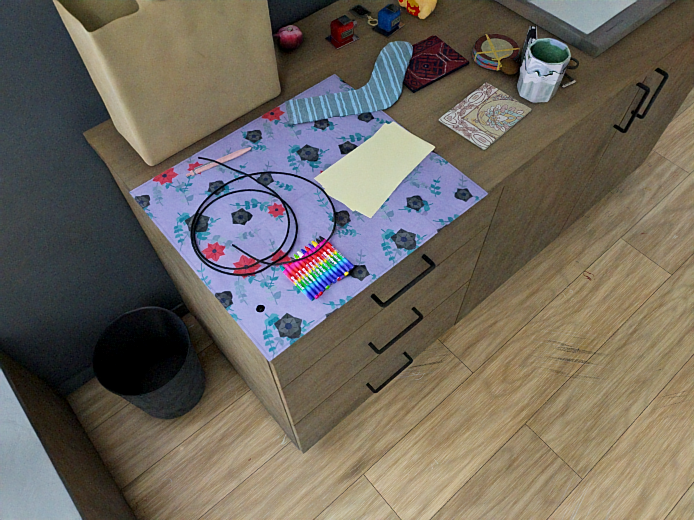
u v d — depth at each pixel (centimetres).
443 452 165.1
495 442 166.5
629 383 175.8
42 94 107.2
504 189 119.2
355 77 121.2
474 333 185.8
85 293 151.7
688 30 128.5
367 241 97.8
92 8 93.9
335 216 100.3
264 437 168.2
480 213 119.0
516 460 163.6
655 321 187.3
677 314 188.6
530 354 181.5
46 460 121.9
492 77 120.6
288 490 160.0
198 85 101.0
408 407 172.6
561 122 113.0
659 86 138.0
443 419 170.4
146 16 86.8
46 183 120.8
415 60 122.6
